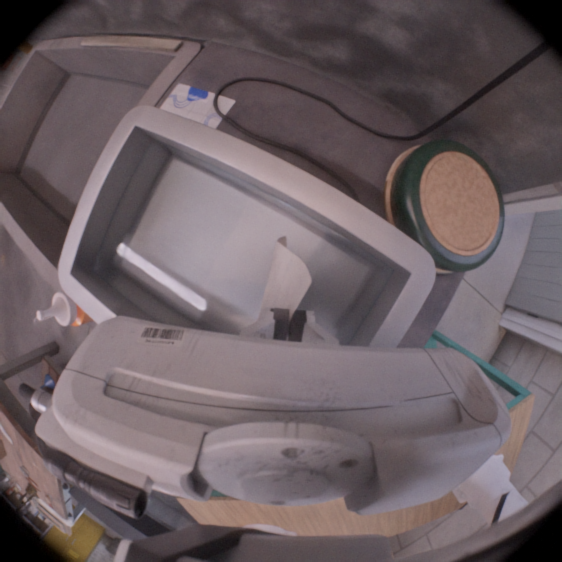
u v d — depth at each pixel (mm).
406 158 293
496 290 1193
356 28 193
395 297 173
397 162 325
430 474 57
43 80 441
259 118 344
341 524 477
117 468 58
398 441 65
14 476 710
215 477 71
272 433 60
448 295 363
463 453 54
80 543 1253
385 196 333
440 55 166
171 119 158
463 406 82
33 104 473
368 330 187
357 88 321
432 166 273
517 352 1041
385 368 106
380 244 164
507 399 940
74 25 259
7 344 1424
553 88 92
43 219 504
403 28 158
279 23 232
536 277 981
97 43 308
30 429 699
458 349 849
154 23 277
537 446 579
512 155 225
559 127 121
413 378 100
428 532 760
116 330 106
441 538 659
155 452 58
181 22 270
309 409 87
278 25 238
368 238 164
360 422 82
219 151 161
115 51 336
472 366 103
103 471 54
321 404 88
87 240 184
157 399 80
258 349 112
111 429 60
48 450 50
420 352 118
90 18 240
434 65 187
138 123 159
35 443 660
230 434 62
